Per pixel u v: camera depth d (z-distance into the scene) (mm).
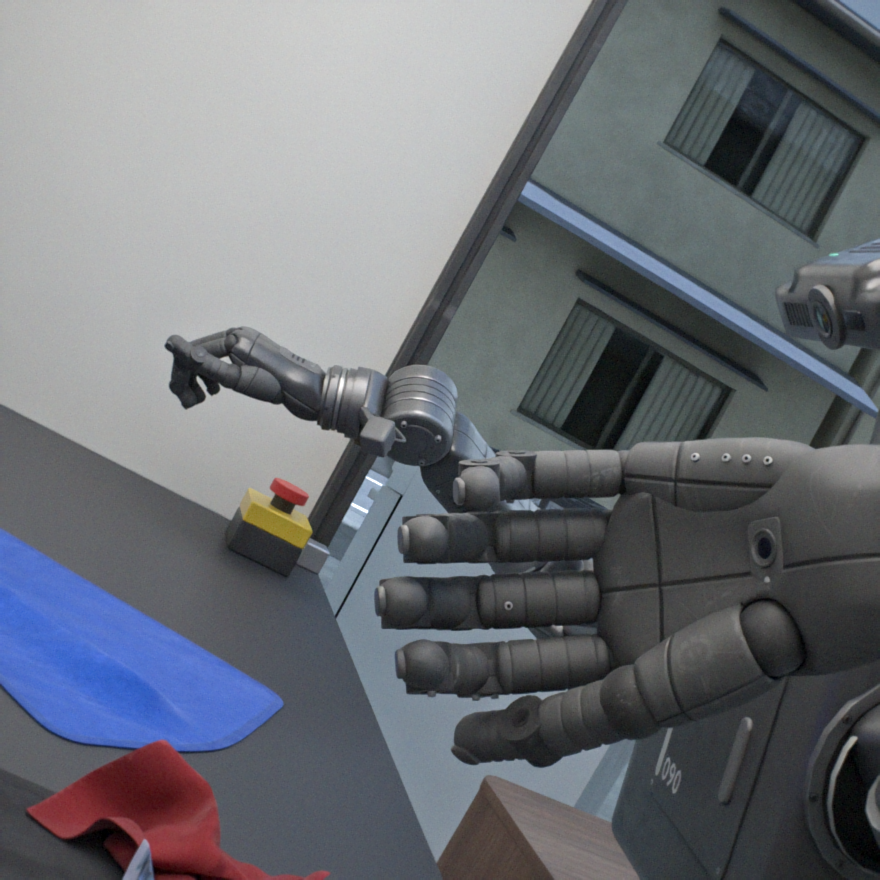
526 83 1408
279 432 1419
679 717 379
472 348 10941
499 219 1397
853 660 364
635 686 382
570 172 10850
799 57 10780
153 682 804
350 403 1163
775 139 14175
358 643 2741
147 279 1362
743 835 732
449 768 2662
